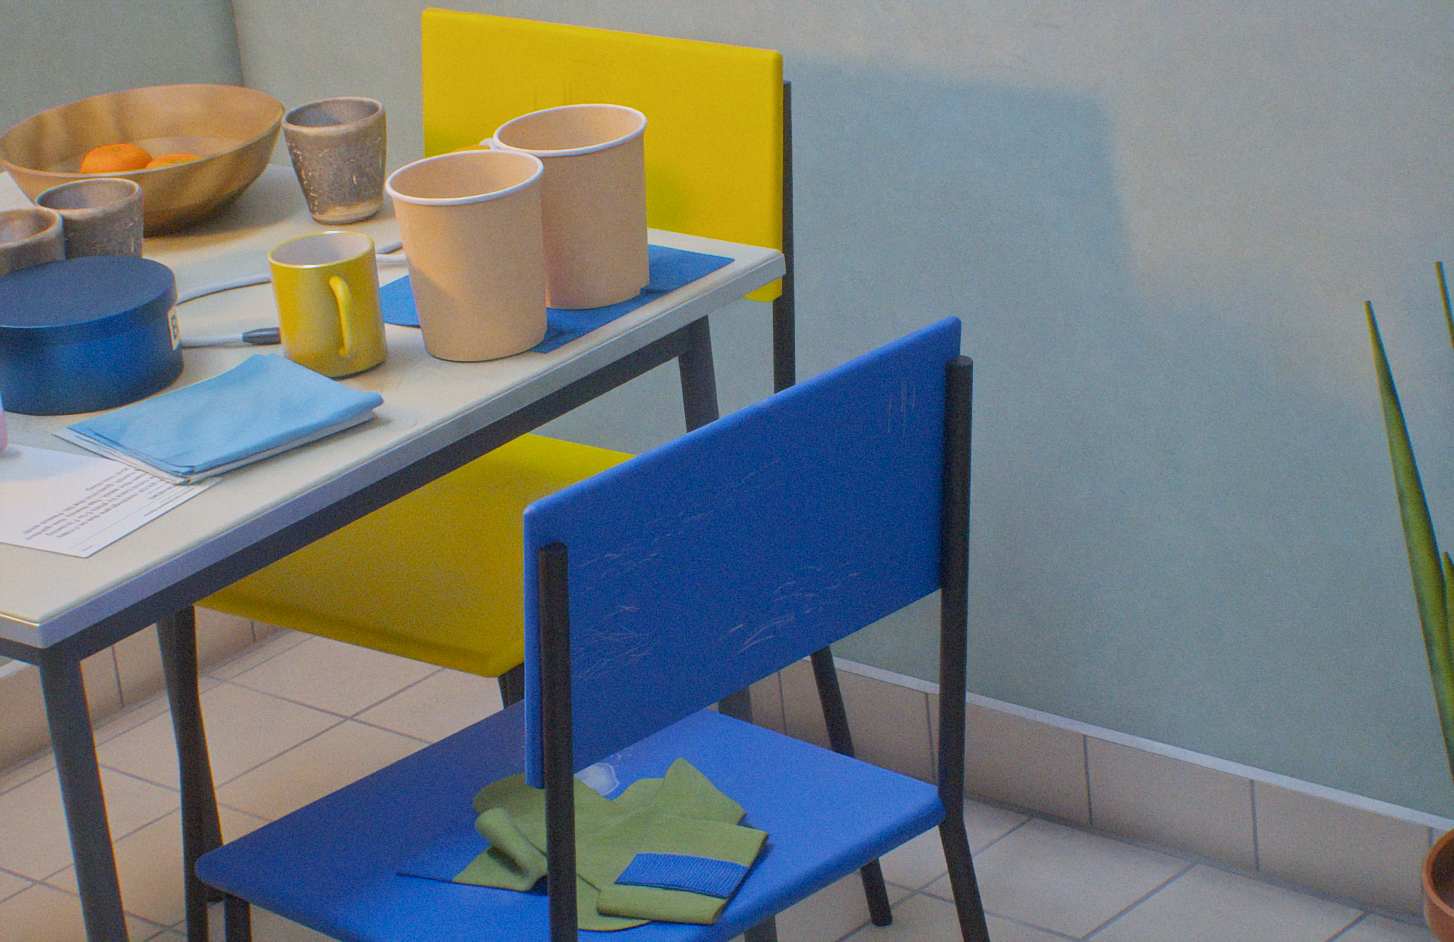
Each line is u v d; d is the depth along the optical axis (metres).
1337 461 3.712
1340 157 3.595
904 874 4.014
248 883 3.132
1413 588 3.706
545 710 2.795
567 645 2.774
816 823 3.122
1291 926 3.846
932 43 3.850
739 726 3.287
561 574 2.746
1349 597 3.757
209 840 4.082
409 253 3.238
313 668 4.587
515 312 3.241
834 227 4.012
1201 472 3.819
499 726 3.331
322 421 3.119
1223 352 3.753
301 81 4.443
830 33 3.928
